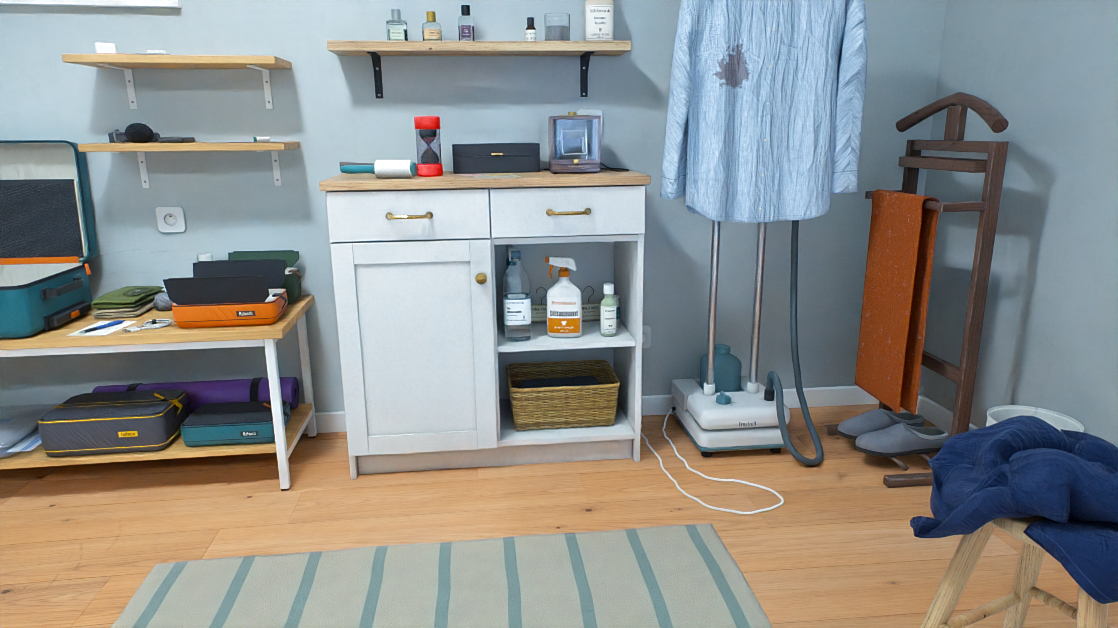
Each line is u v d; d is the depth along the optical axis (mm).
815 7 2039
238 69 2317
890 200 2203
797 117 2121
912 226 2105
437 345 2186
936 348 2620
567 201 2115
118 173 2354
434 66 2375
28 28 2232
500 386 2638
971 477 1250
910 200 2105
